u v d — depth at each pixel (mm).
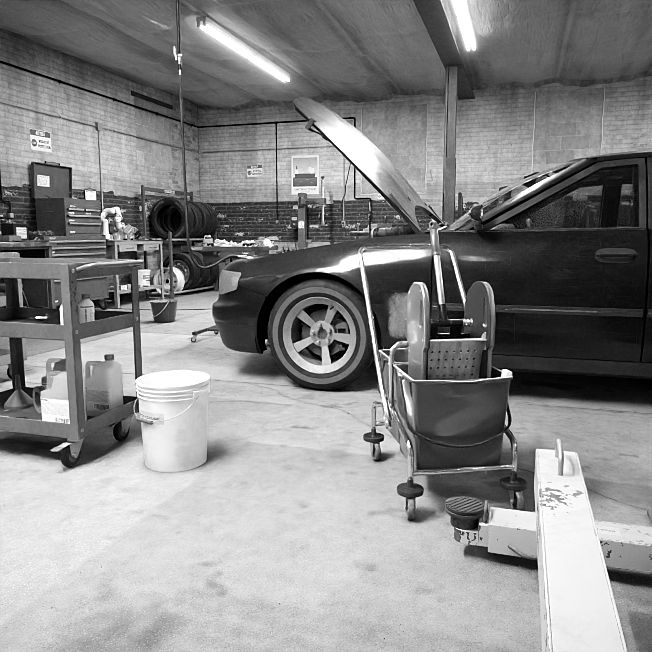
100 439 2957
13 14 6119
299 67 8333
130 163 9284
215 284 10776
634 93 8987
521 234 3403
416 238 3575
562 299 3307
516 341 3424
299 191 10721
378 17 6430
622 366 3303
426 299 2142
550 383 4050
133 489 2375
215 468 2587
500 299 3405
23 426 2640
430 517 2135
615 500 2267
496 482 2435
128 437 2986
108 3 5599
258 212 11015
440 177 9978
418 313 2201
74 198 8158
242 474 2521
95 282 7858
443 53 7237
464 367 2253
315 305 4258
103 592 1690
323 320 3873
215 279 10622
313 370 3857
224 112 10952
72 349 2501
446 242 3501
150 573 1785
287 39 6996
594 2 6141
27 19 6272
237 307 3932
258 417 3309
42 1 6010
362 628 1534
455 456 2164
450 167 7898
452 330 2331
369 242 3678
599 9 6335
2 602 1645
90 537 1998
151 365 4635
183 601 1648
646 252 3176
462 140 9798
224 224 11248
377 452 2637
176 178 10529
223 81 9413
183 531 2037
